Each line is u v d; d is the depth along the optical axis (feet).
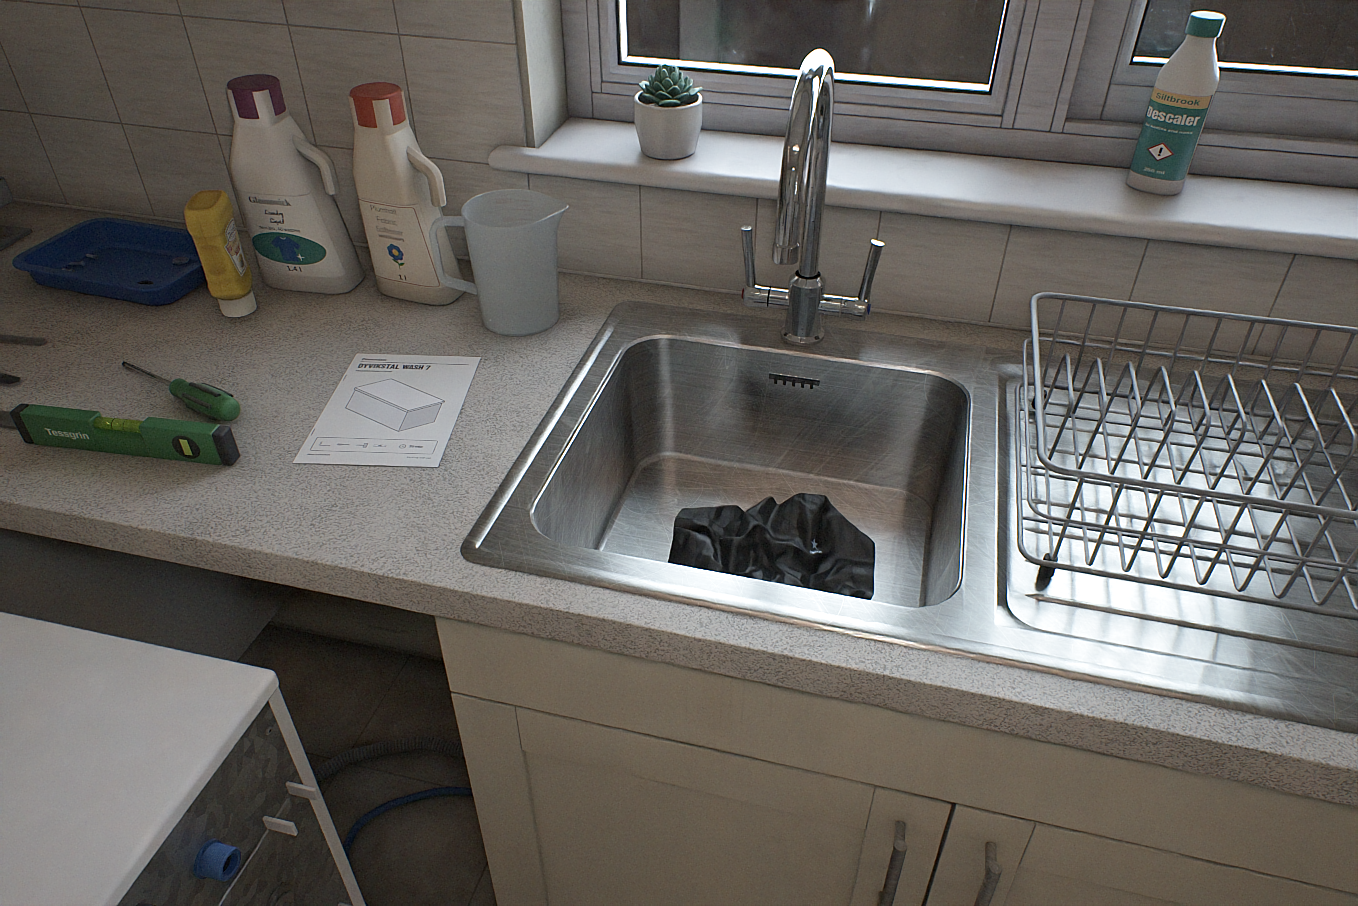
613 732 3.128
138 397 3.535
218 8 4.001
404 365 3.709
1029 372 3.715
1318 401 3.122
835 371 3.787
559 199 4.127
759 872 3.452
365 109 3.636
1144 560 2.911
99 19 4.170
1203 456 3.177
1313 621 2.723
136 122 4.436
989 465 3.235
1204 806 2.641
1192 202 3.601
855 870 3.292
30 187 4.822
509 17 3.719
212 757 2.573
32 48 4.341
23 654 2.836
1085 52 3.742
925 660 2.584
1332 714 2.441
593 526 3.658
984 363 3.735
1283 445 3.243
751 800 3.161
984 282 3.874
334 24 3.915
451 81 3.933
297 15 3.932
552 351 3.803
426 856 5.325
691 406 4.042
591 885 3.817
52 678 2.767
